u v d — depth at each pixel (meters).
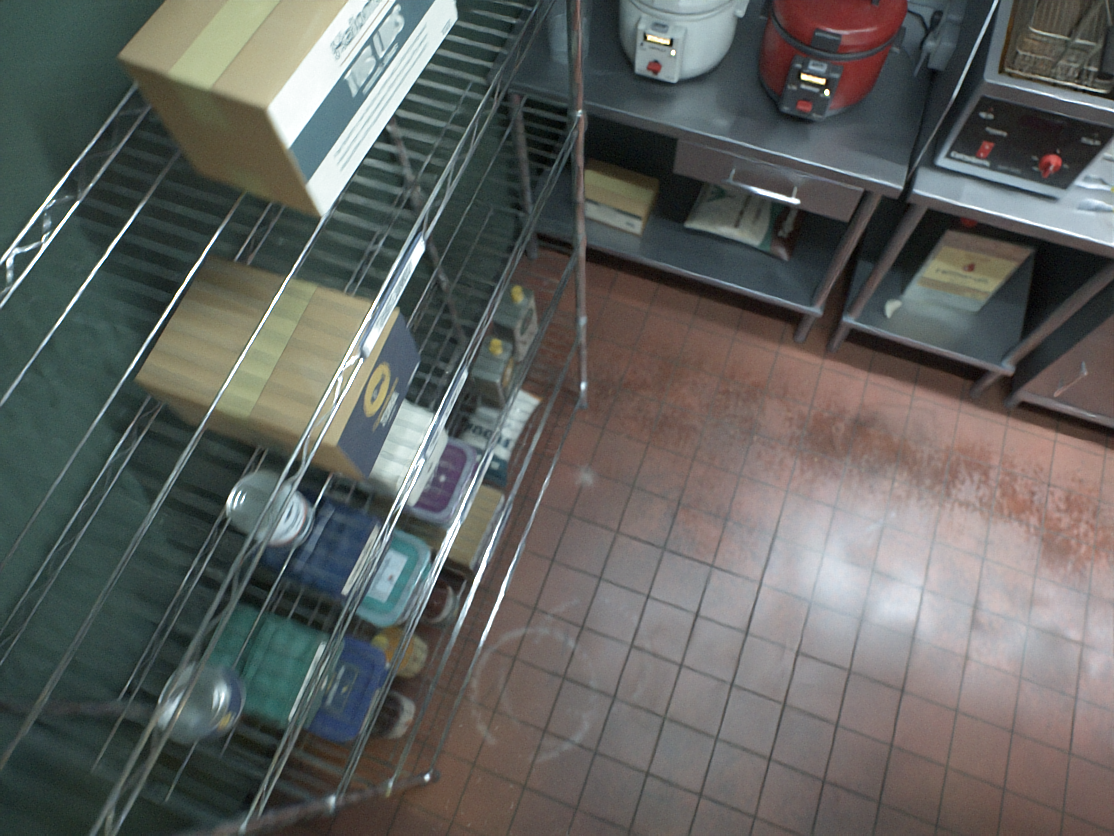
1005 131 1.631
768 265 2.440
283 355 0.993
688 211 2.529
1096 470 2.376
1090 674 2.149
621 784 2.078
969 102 1.609
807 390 2.509
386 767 2.112
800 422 2.467
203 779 1.748
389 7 0.816
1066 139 1.595
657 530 2.346
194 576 1.414
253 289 1.034
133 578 1.275
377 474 1.305
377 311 0.808
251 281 1.039
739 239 2.443
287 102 0.721
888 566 2.282
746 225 2.422
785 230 2.419
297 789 1.275
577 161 1.429
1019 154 1.668
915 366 2.531
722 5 1.733
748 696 2.155
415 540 1.652
